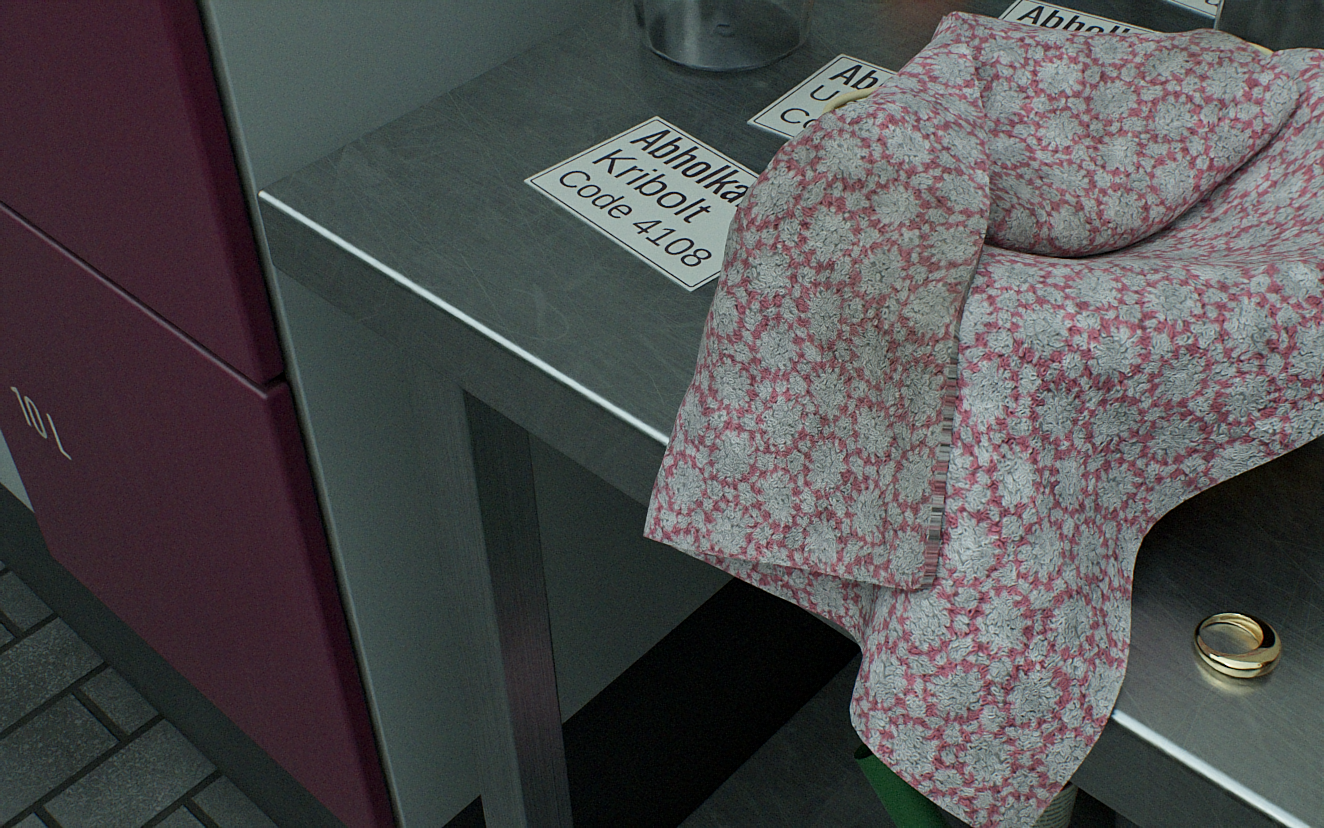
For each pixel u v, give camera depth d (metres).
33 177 0.893
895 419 0.450
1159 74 0.539
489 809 0.939
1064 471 0.447
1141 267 0.454
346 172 0.667
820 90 0.705
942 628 0.440
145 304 0.885
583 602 1.139
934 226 0.459
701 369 0.504
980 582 0.436
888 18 0.755
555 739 0.899
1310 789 0.424
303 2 0.724
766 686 1.445
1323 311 0.446
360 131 0.784
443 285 0.605
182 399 0.907
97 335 0.955
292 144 0.756
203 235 0.768
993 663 0.438
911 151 0.474
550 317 0.588
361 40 0.760
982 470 0.436
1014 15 0.752
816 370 0.473
